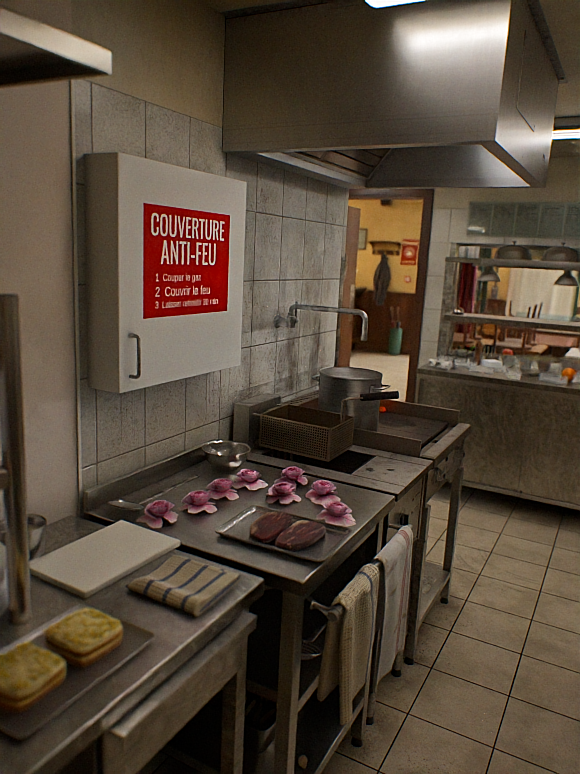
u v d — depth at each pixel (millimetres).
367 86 1793
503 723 2221
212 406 2224
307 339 2816
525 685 2428
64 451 1646
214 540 1577
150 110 1747
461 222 4585
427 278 4771
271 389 2587
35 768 869
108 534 1546
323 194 2753
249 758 1759
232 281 2018
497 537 3739
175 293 1774
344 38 1803
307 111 1892
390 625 1766
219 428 2284
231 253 1991
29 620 1201
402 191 4745
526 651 2643
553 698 2363
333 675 1518
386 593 1698
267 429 2269
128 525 1601
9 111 1369
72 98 1503
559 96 2714
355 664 1555
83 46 1069
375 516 1786
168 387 1991
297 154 2290
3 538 1406
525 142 2036
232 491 1907
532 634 2768
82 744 945
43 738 919
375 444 2425
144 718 1031
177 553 1500
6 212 1398
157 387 1943
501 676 2474
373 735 2135
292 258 2587
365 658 1588
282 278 2537
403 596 1865
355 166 2716
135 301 1635
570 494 3849
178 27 1799
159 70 1756
